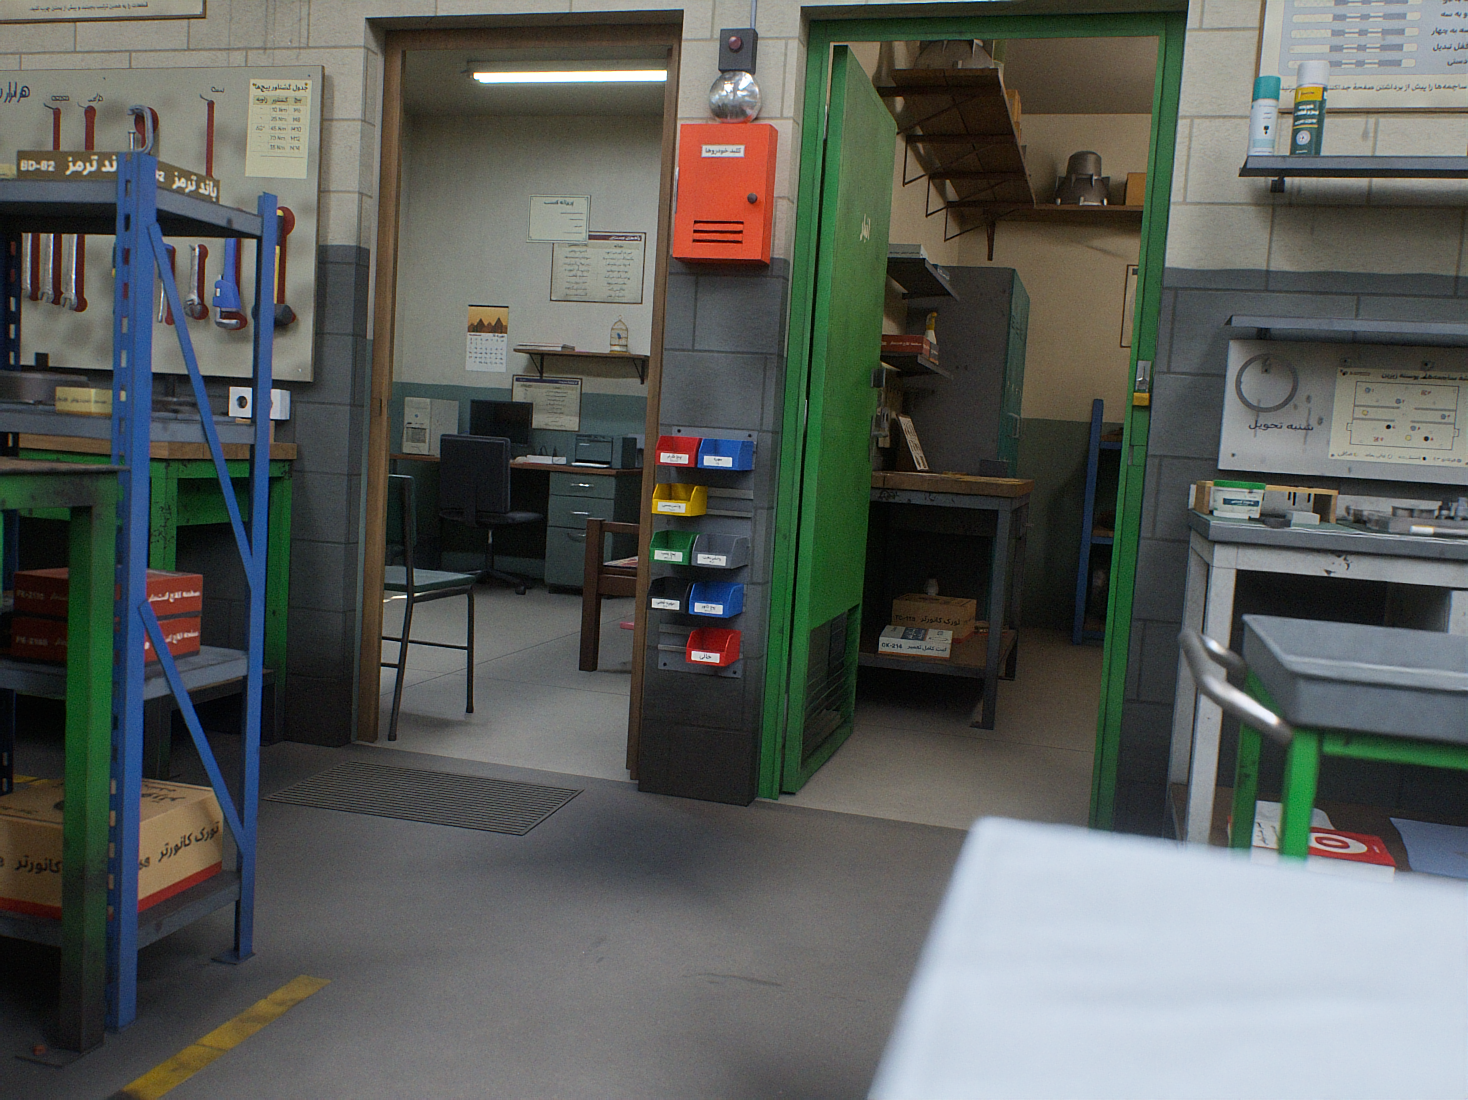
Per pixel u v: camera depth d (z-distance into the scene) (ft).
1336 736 3.977
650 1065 6.644
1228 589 8.093
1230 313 10.086
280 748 12.363
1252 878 1.356
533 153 26.790
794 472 11.441
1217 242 10.078
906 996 7.683
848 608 13.576
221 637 12.783
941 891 9.554
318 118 11.959
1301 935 1.198
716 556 10.834
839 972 7.969
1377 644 5.218
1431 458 9.672
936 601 17.373
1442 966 1.143
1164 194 10.479
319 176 12.014
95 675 6.218
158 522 10.796
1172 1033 0.973
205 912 7.231
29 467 5.684
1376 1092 0.900
